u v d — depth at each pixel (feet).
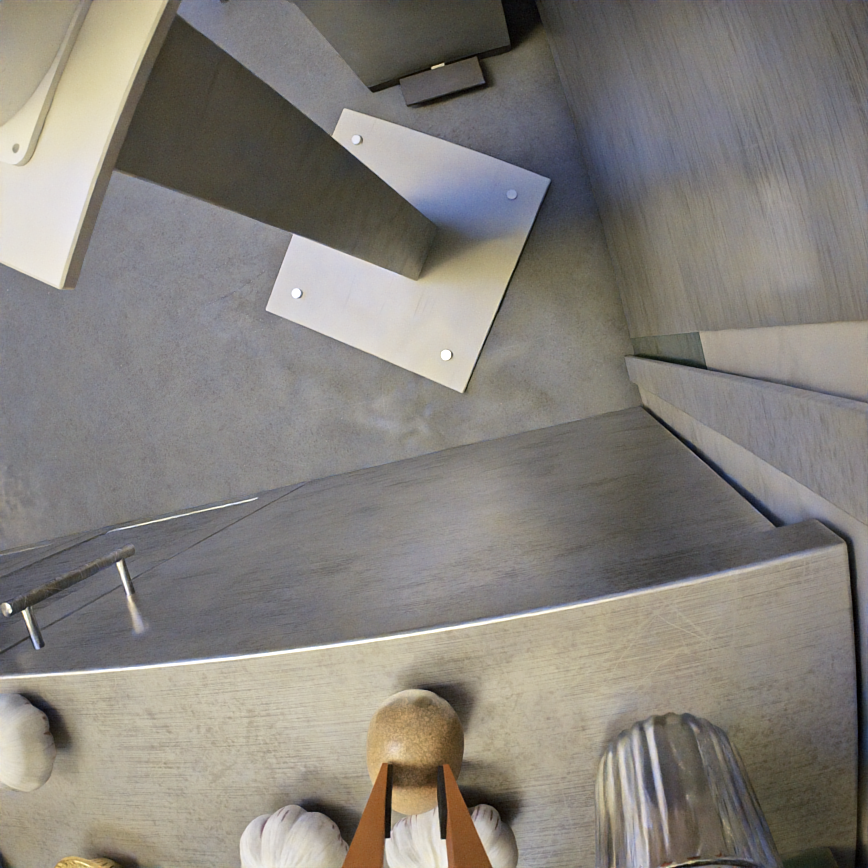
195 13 3.788
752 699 0.857
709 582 0.846
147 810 1.095
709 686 0.866
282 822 0.929
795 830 0.873
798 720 0.849
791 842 0.877
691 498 1.467
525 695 0.917
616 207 2.633
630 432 2.647
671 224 1.624
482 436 3.869
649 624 0.870
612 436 2.665
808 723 0.847
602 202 3.104
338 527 2.210
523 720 0.924
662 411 2.797
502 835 0.875
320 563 1.763
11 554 4.104
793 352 0.968
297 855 0.895
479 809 0.899
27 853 1.205
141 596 1.859
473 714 0.937
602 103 2.158
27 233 0.910
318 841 0.917
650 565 0.939
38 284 4.292
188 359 4.143
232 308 4.036
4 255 0.924
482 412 3.848
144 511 4.376
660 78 1.260
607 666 0.889
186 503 4.300
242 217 3.937
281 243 3.916
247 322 4.031
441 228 3.692
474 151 3.590
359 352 3.928
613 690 0.893
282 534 2.333
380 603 1.305
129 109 0.870
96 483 4.423
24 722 1.025
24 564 3.271
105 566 1.823
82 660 1.118
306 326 3.924
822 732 0.844
